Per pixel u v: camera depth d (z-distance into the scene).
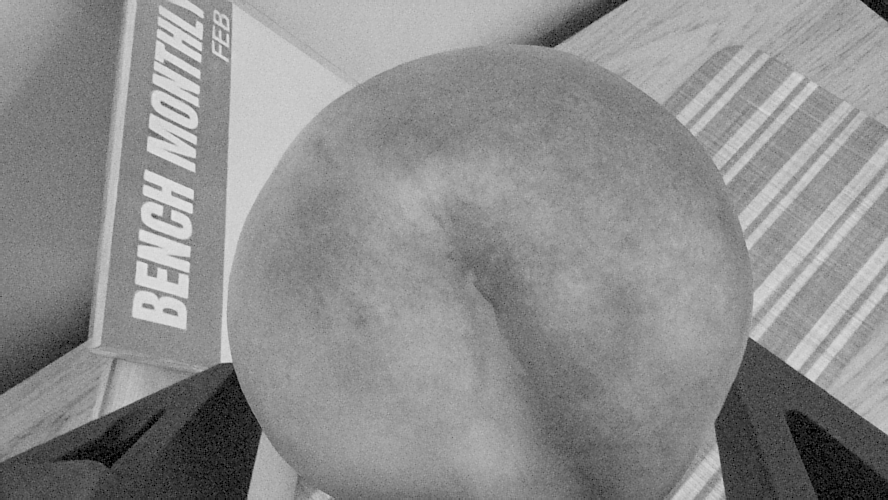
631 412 0.091
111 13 0.372
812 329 0.480
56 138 0.412
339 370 0.094
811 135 0.534
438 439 0.095
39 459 0.105
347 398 0.095
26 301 0.505
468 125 0.095
